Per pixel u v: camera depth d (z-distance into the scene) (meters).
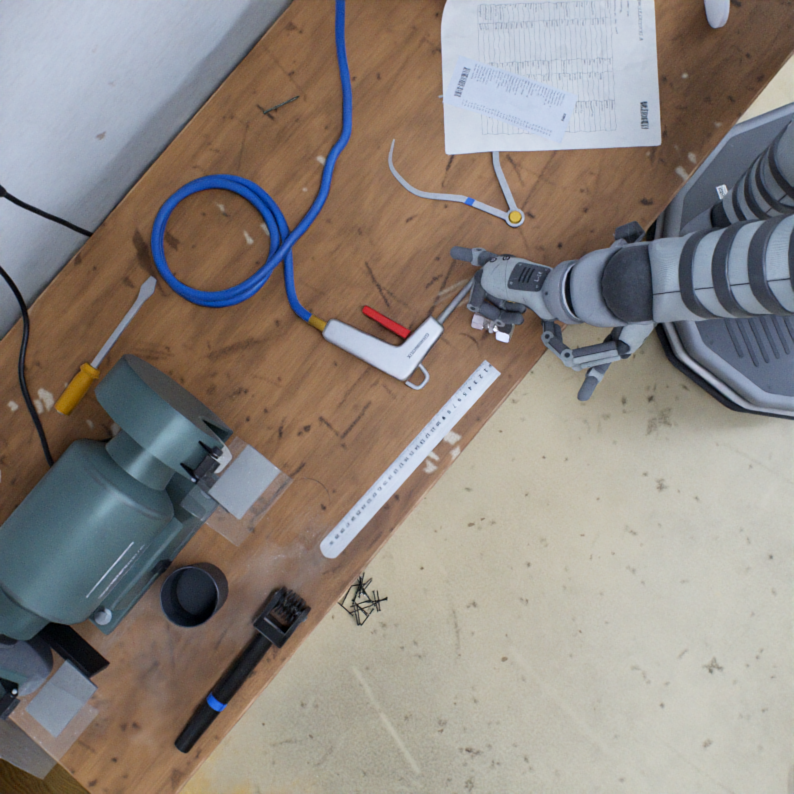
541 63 1.063
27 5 0.816
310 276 1.055
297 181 1.064
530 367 1.038
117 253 1.064
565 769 1.825
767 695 1.823
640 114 1.055
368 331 1.047
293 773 1.842
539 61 1.063
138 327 1.057
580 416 1.877
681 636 1.837
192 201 1.066
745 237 0.654
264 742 1.849
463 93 1.062
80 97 0.978
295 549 1.031
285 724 1.850
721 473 1.859
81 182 1.099
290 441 1.041
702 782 1.814
